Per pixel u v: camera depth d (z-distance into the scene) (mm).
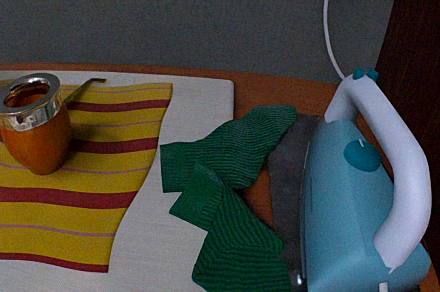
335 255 224
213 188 329
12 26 551
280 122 450
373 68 599
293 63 605
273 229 329
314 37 568
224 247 274
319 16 540
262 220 338
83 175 333
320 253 241
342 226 236
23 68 575
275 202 341
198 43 587
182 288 245
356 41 565
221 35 576
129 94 472
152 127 413
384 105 249
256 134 433
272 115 460
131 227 289
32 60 607
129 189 325
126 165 353
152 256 267
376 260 204
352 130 330
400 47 489
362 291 225
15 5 521
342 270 209
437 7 364
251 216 301
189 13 549
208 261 260
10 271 223
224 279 241
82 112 427
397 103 502
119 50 598
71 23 557
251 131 440
